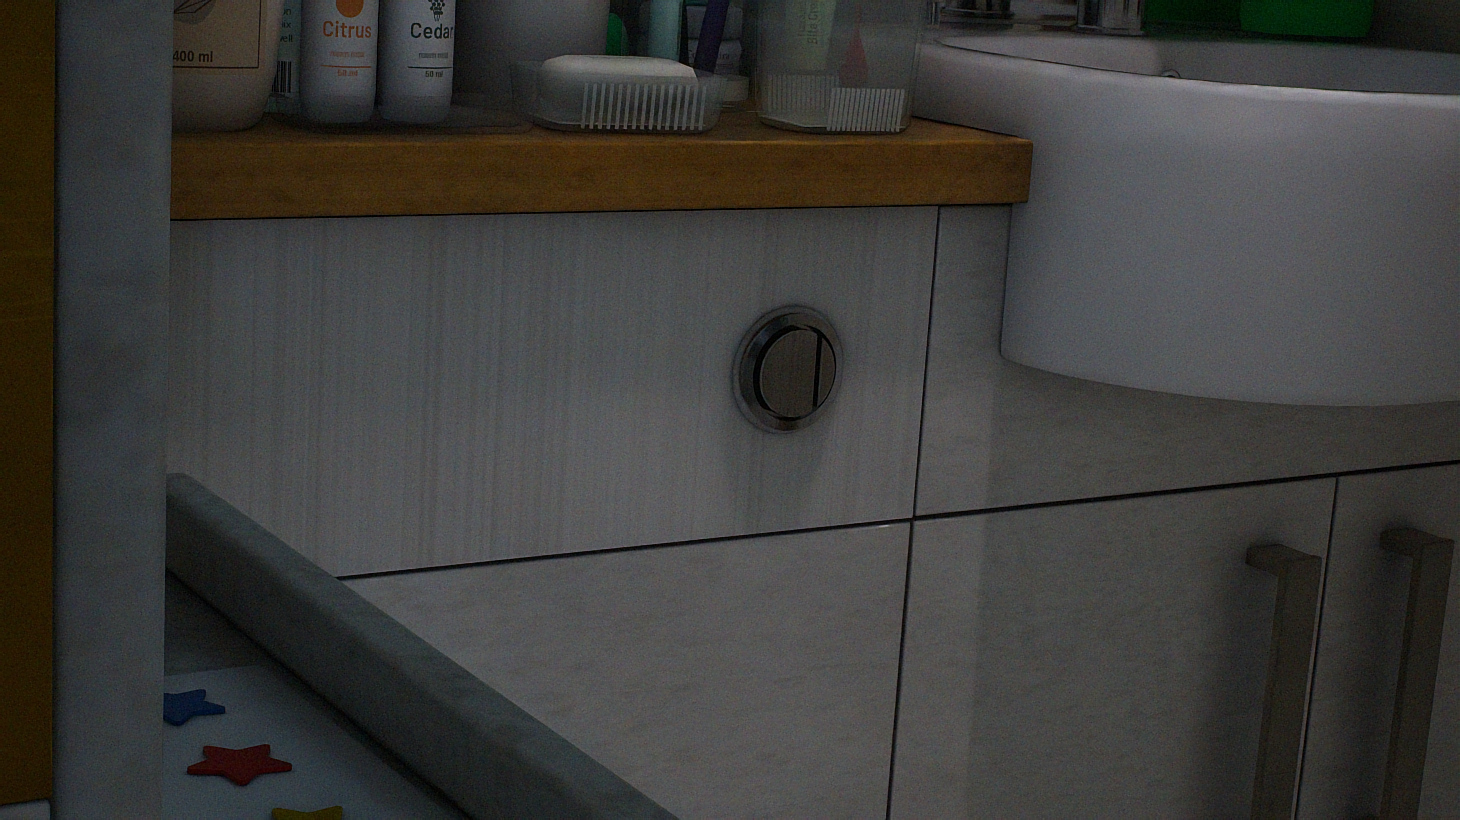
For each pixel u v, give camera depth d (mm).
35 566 246
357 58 1058
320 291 1050
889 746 1277
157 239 254
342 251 1051
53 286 250
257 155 1006
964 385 1251
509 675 1143
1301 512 1405
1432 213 1184
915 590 1263
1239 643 1401
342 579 1088
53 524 255
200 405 1032
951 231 1225
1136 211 1186
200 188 996
